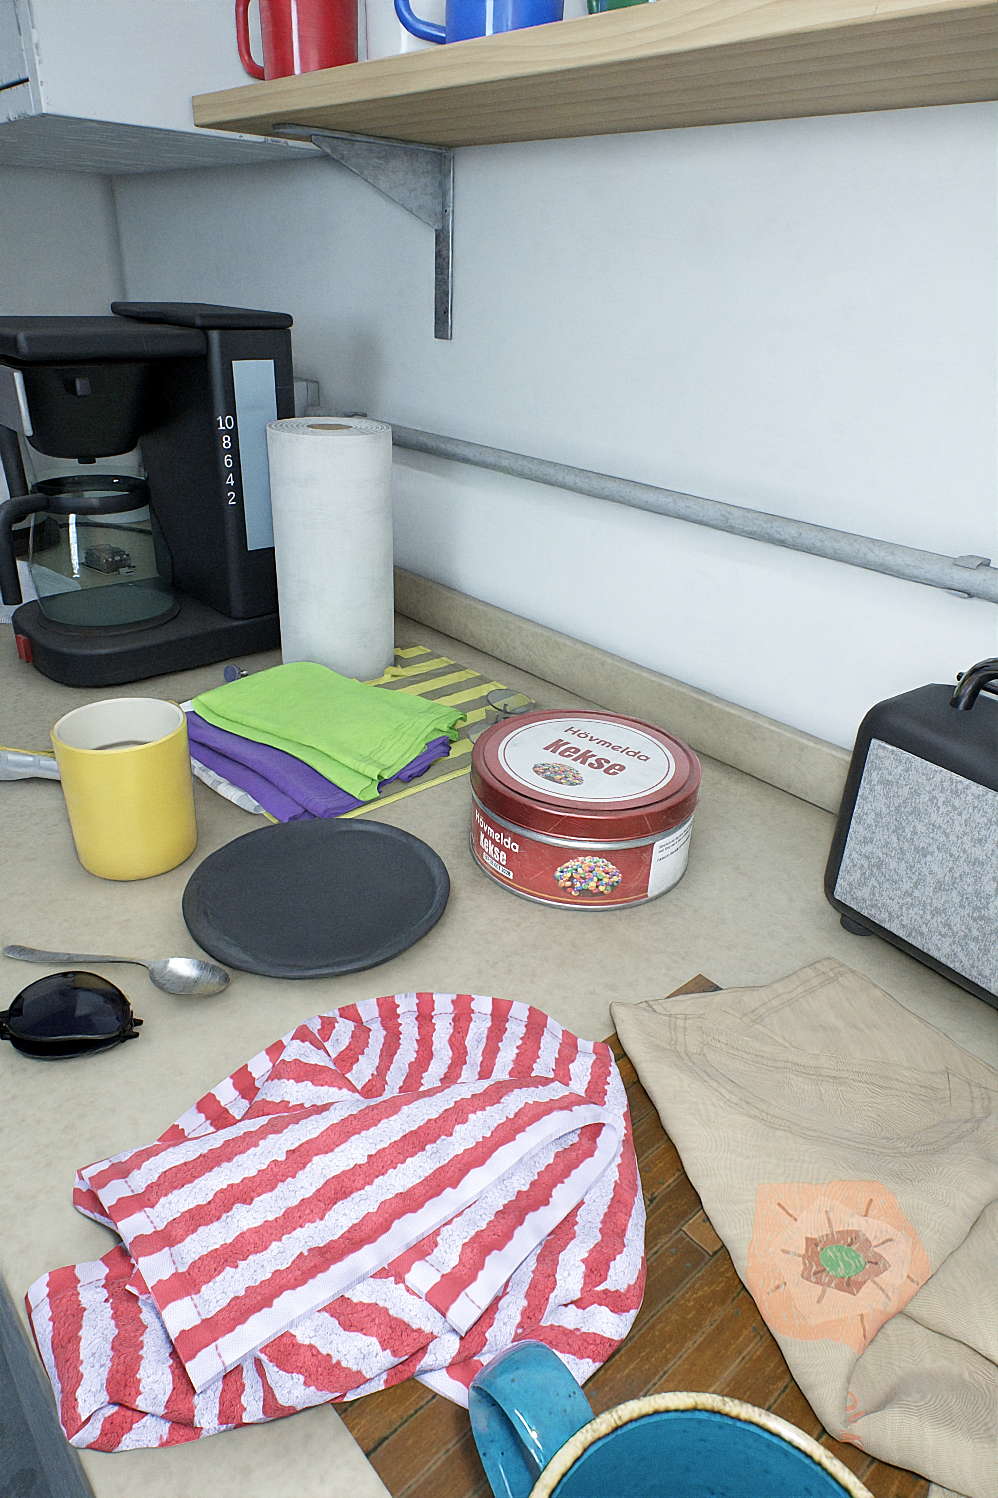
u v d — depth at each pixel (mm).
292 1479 308
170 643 875
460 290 881
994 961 489
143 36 786
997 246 540
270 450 814
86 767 556
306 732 728
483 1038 465
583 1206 374
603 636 863
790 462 675
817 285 625
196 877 583
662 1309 363
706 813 704
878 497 633
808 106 563
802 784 723
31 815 662
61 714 808
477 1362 337
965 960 503
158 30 791
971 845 484
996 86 484
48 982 485
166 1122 433
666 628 804
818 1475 227
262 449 867
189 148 961
